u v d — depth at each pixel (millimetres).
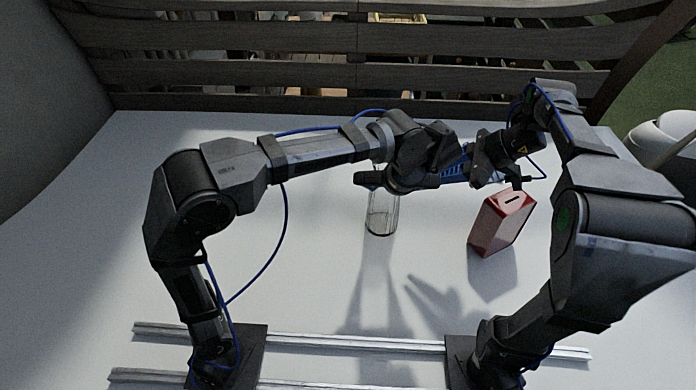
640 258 307
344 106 1332
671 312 742
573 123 429
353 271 802
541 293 393
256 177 361
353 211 922
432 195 960
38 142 1099
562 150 412
